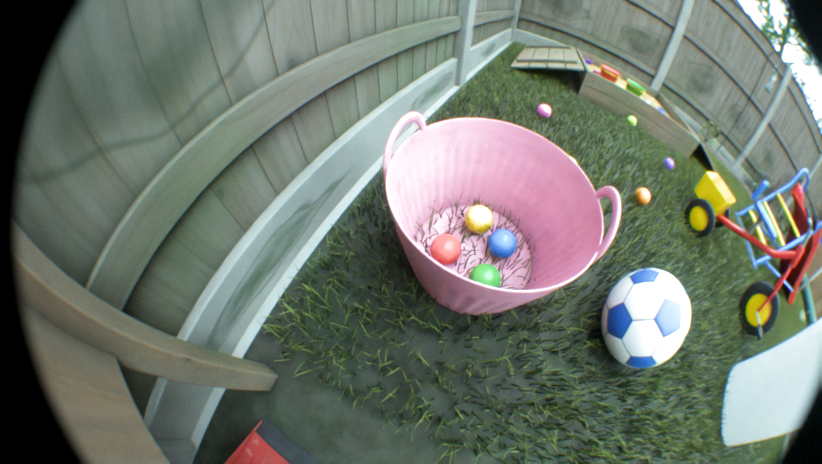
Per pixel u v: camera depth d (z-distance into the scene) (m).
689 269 0.526
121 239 0.127
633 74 1.615
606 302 0.419
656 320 0.281
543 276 0.447
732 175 1.157
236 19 0.180
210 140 0.233
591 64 1.579
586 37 1.611
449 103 0.976
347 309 0.473
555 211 0.476
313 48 0.344
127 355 0.079
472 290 0.286
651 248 0.540
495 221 0.610
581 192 0.398
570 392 0.380
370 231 0.585
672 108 1.204
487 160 0.535
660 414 0.298
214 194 0.289
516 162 0.510
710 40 0.706
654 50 1.274
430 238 0.564
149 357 0.108
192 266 0.275
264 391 0.348
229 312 0.357
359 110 0.572
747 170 1.155
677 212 0.718
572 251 0.383
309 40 0.325
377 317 0.468
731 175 1.204
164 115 0.157
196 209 0.262
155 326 0.199
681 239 0.579
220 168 0.268
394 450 0.318
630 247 0.596
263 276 0.436
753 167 1.051
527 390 0.371
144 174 0.156
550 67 1.185
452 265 0.535
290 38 0.286
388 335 0.449
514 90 1.126
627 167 0.843
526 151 0.482
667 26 0.983
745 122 0.888
